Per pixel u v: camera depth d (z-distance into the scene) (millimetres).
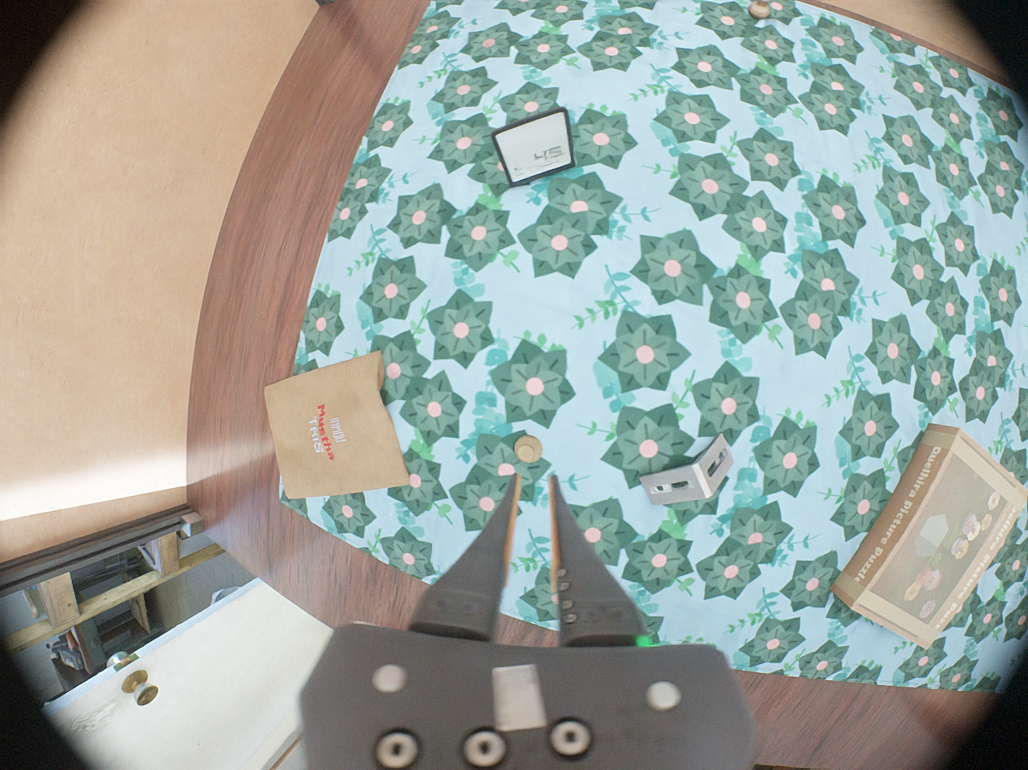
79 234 263
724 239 322
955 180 238
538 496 372
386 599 423
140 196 327
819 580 301
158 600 1885
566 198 356
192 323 489
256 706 754
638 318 345
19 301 213
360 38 417
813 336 303
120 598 901
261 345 458
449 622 69
